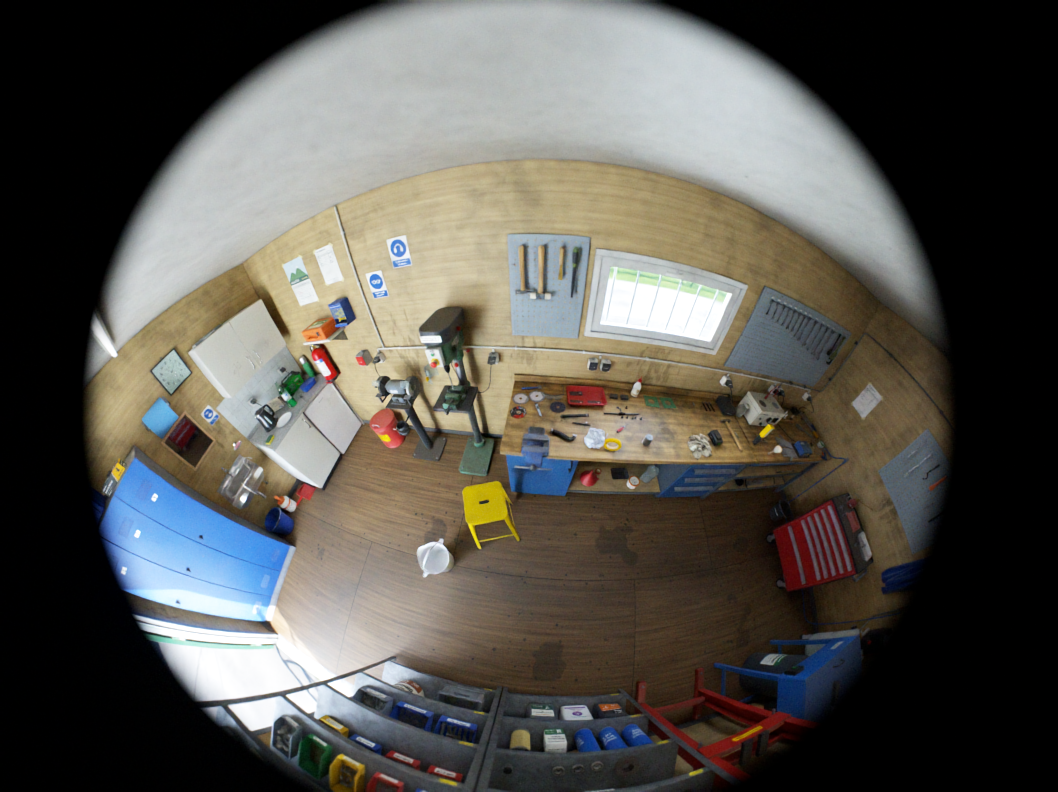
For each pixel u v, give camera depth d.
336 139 0.224
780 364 1.264
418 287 1.349
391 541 1.749
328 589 1.343
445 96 0.193
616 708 0.681
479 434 2.296
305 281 1.265
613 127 0.328
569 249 1.082
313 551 1.562
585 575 1.566
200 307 0.742
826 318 0.820
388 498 2.043
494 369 1.835
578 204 0.897
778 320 1.008
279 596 1.151
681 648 1.010
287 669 0.675
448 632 1.257
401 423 1.925
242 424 1.344
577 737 0.459
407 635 1.201
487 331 1.577
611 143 0.449
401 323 1.575
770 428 1.153
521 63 0.116
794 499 1.508
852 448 0.858
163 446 0.520
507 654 1.154
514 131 0.414
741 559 1.395
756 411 1.367
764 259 0.797
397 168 0.607
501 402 2.120
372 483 2.148
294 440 1.633
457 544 1.771
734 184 0.441
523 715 0.750
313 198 0.568
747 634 0.897
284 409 1.705
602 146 0.492
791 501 1.546
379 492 2.082
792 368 1.247
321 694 0.376
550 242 1.067
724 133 0.175
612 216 0.913
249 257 0.990
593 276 1.182
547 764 0.276
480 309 1.451
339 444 2.274
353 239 1.066
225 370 0.999
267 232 0.677
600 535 1.791
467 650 1.166
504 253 1.155
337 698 0.391
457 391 1.639
